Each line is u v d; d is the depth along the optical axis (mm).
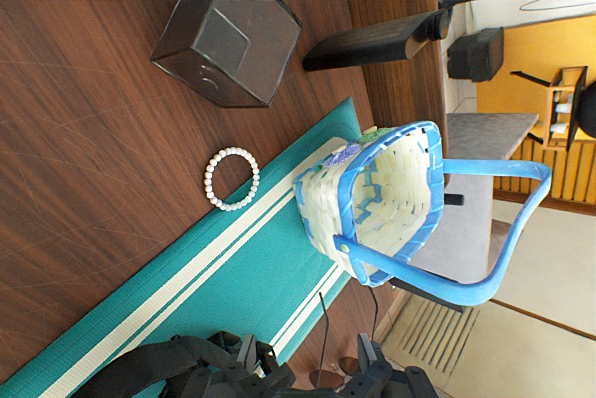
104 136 247
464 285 227
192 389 179
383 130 366
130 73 251
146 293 291
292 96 373
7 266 220
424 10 433
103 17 232
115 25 238
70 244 244
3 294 221
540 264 2486
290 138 383
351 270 345
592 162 2515
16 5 200
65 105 226
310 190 354
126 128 256
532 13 2158
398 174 447
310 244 443
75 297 253
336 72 419
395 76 509
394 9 452
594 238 2495
